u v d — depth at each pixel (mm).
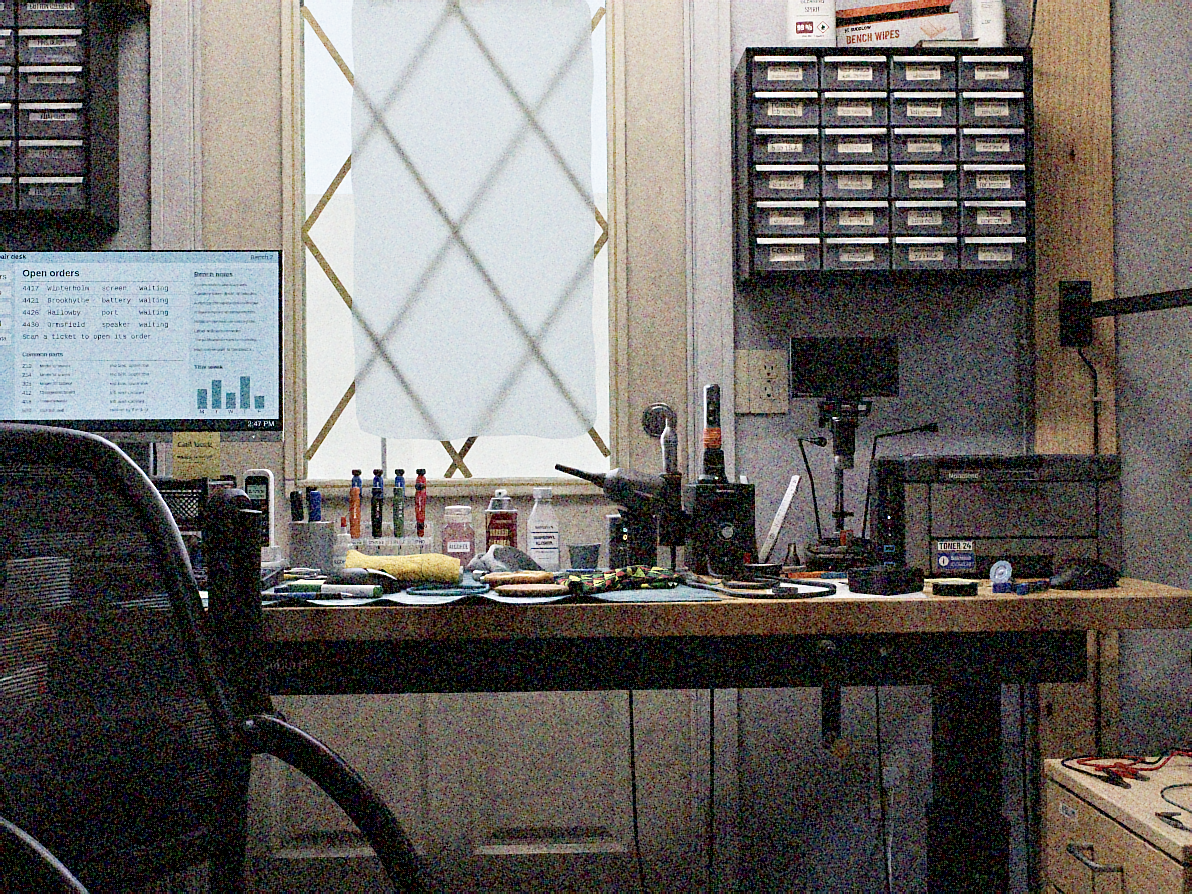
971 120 2668
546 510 2503
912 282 2748
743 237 2681
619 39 2805
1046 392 2793
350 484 2781
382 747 2794
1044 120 2796
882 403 2801
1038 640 2042
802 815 2790
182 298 2432
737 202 2760
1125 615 2025
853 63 2703
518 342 2807
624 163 2804
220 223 2788
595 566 2496
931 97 2636
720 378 2778
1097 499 2300
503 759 2802
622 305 2801
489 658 2015
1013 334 2810
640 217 2817
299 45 2788
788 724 2790
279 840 2793
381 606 1992
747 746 2787
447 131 2805
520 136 2810
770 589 2177
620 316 2801
